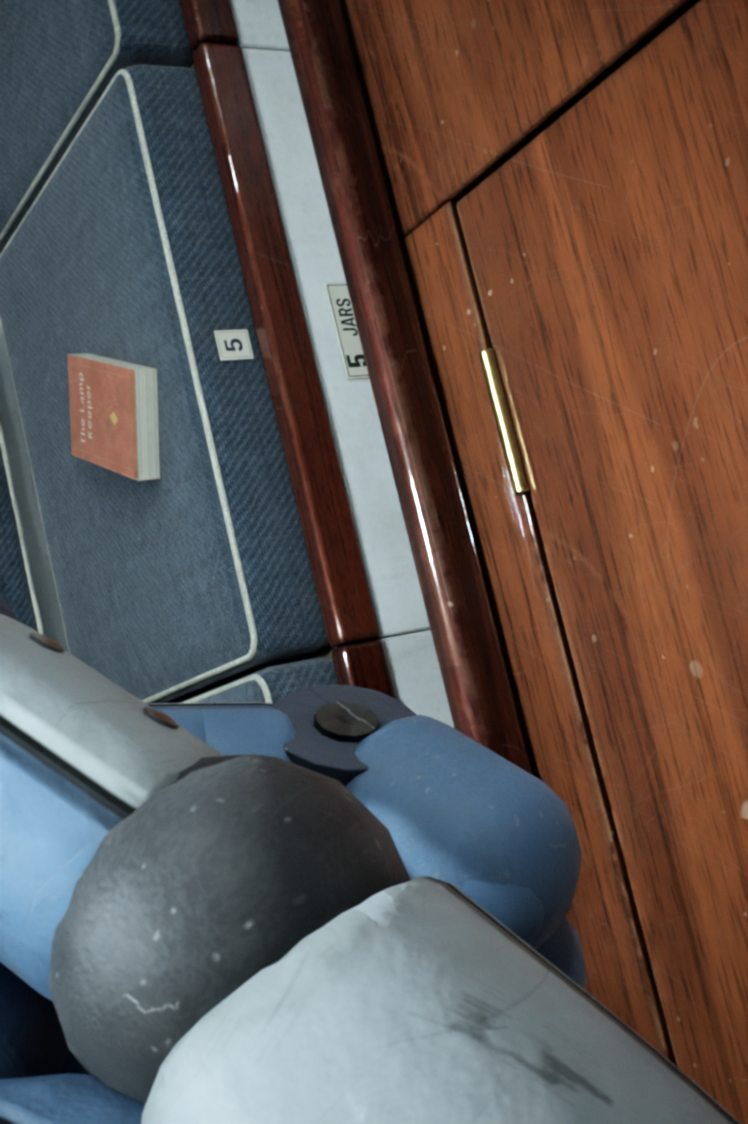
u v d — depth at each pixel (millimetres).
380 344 484
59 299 1563
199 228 1344
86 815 68
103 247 1440
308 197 1386
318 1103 56
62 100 1483
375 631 1298
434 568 473
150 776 68
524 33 431
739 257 371
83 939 65
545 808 97
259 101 1384
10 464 1794
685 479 397
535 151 434
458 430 486
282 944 63
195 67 1375
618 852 445
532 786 98
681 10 380
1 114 1646
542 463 450
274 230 1349
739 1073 409
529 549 461
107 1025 63
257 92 1386
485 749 102
